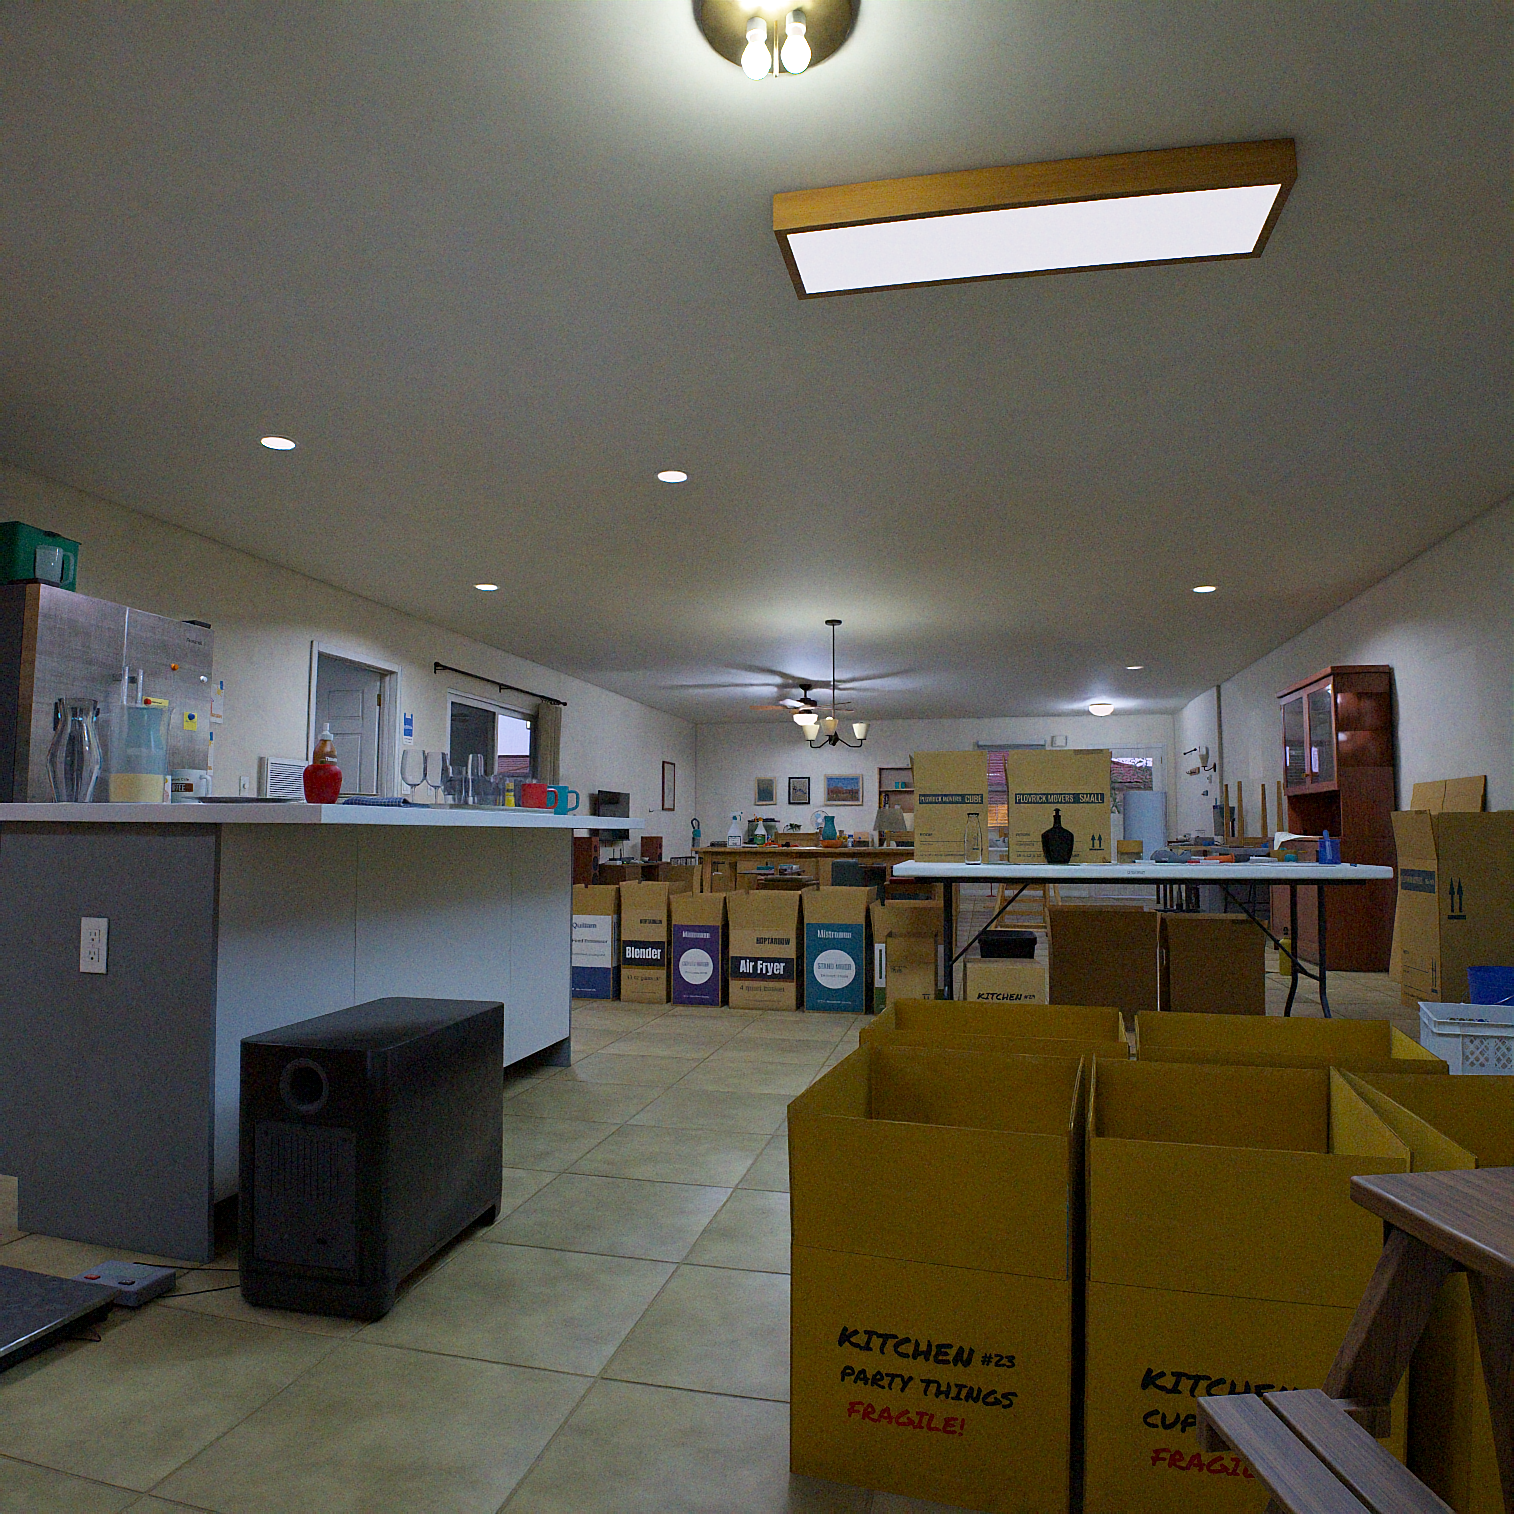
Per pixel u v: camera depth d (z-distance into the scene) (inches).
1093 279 115.59
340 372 140.01
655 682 436.42
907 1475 49.68
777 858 291.12
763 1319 69.22
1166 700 486.44
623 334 130.11
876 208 97.84
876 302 121.82
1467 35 75.67
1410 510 195.93
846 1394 51.07
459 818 95.35
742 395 148.80
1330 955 243.86
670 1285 74.56
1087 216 96.95
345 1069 68.71
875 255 104.67
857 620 307.70
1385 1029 72.73
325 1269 67.88
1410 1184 28.52
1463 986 175.75
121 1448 51.57
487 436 164.13
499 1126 86.88
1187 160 91.45
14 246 105.95
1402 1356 27.54
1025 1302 48.47
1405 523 204.35
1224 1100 62.67
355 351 133.81
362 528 213.92
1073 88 84.57
